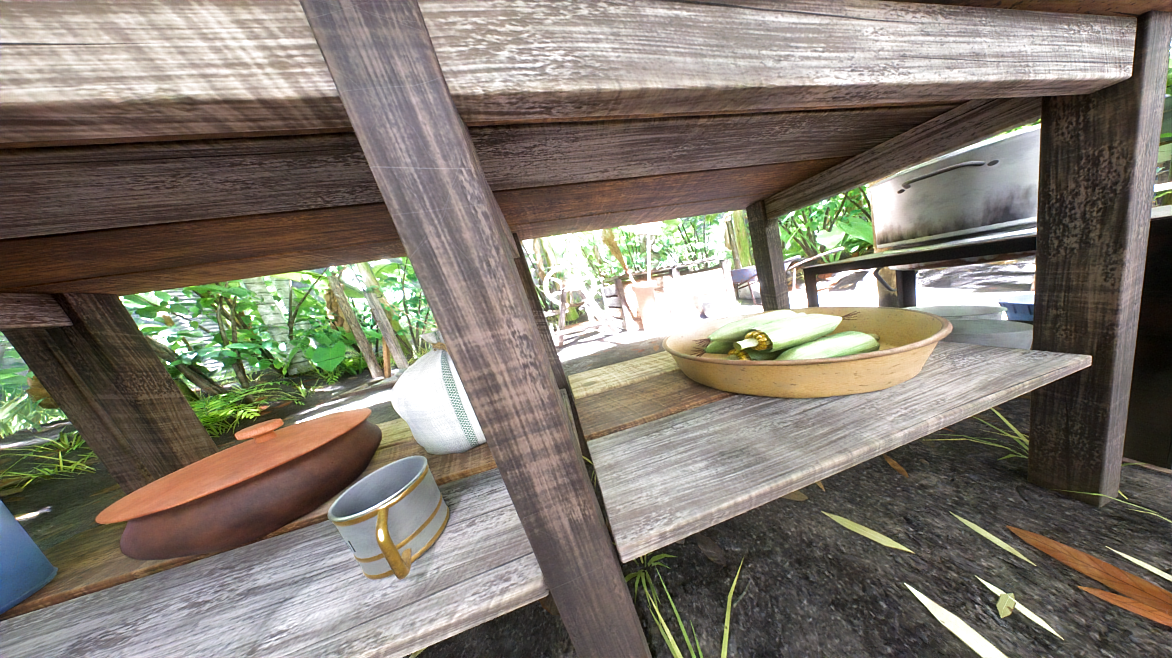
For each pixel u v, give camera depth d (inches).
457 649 11.88
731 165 15.03
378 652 5.72
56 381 15.71
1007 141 17.01
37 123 3.76
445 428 12.94
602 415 14.63
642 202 18.59
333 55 4.00
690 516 7.42
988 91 8.19
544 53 4.83
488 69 4.65
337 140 7.61
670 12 5.26
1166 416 13.22
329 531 9.63
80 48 3.53
